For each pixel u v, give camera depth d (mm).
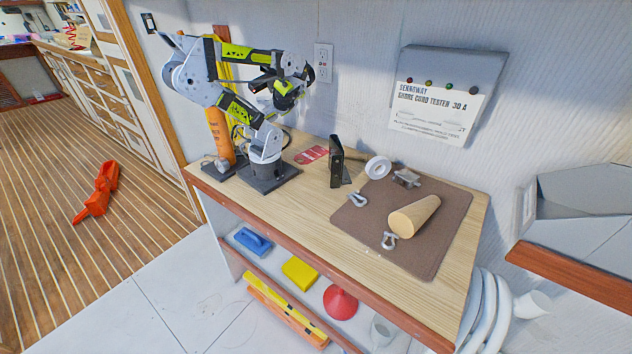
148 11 939
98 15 1131
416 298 429
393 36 601
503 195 627
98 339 1042
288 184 698
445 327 391
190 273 1282
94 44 1527
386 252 502
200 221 1569
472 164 636
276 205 629
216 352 993
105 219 1614
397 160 770
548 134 511
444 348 373
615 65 412
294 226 570
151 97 1045
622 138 449
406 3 551
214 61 444
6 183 1965
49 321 1106
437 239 525
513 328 816
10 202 1776
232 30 937
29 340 1045
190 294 1191
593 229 384
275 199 647
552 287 667
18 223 1604
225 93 486
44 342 1038
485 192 651
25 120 3016
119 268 1316
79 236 1502
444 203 614
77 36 1544
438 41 549
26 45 3532
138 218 1614
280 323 1076
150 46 985
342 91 769
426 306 418
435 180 690
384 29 605
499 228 676
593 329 655
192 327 1071
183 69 415
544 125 508
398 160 768
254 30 868
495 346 493
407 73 569
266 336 1036
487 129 575
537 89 487
